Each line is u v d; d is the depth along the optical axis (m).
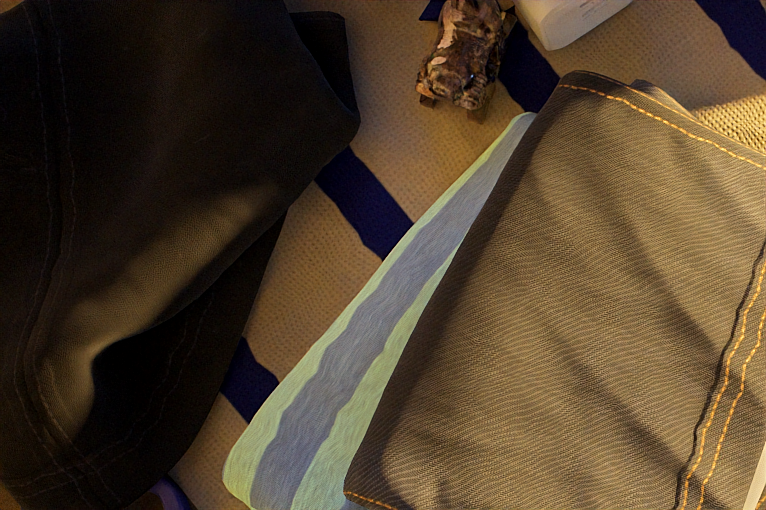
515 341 0.550
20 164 0.582
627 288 0.556
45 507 0.572
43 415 0.561
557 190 0.554
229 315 0.592
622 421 0.553
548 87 0.601
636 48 0.602
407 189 0.598
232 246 0.577
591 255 0.554
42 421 0.561
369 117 0.600
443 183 0.598
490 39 0.579
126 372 0.587
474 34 0.576
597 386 0.553
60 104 0.584
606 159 0.559
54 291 0.574
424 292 0.564
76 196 0.589
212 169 0.573
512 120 0.589
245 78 0.574
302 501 0.555
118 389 0.582
